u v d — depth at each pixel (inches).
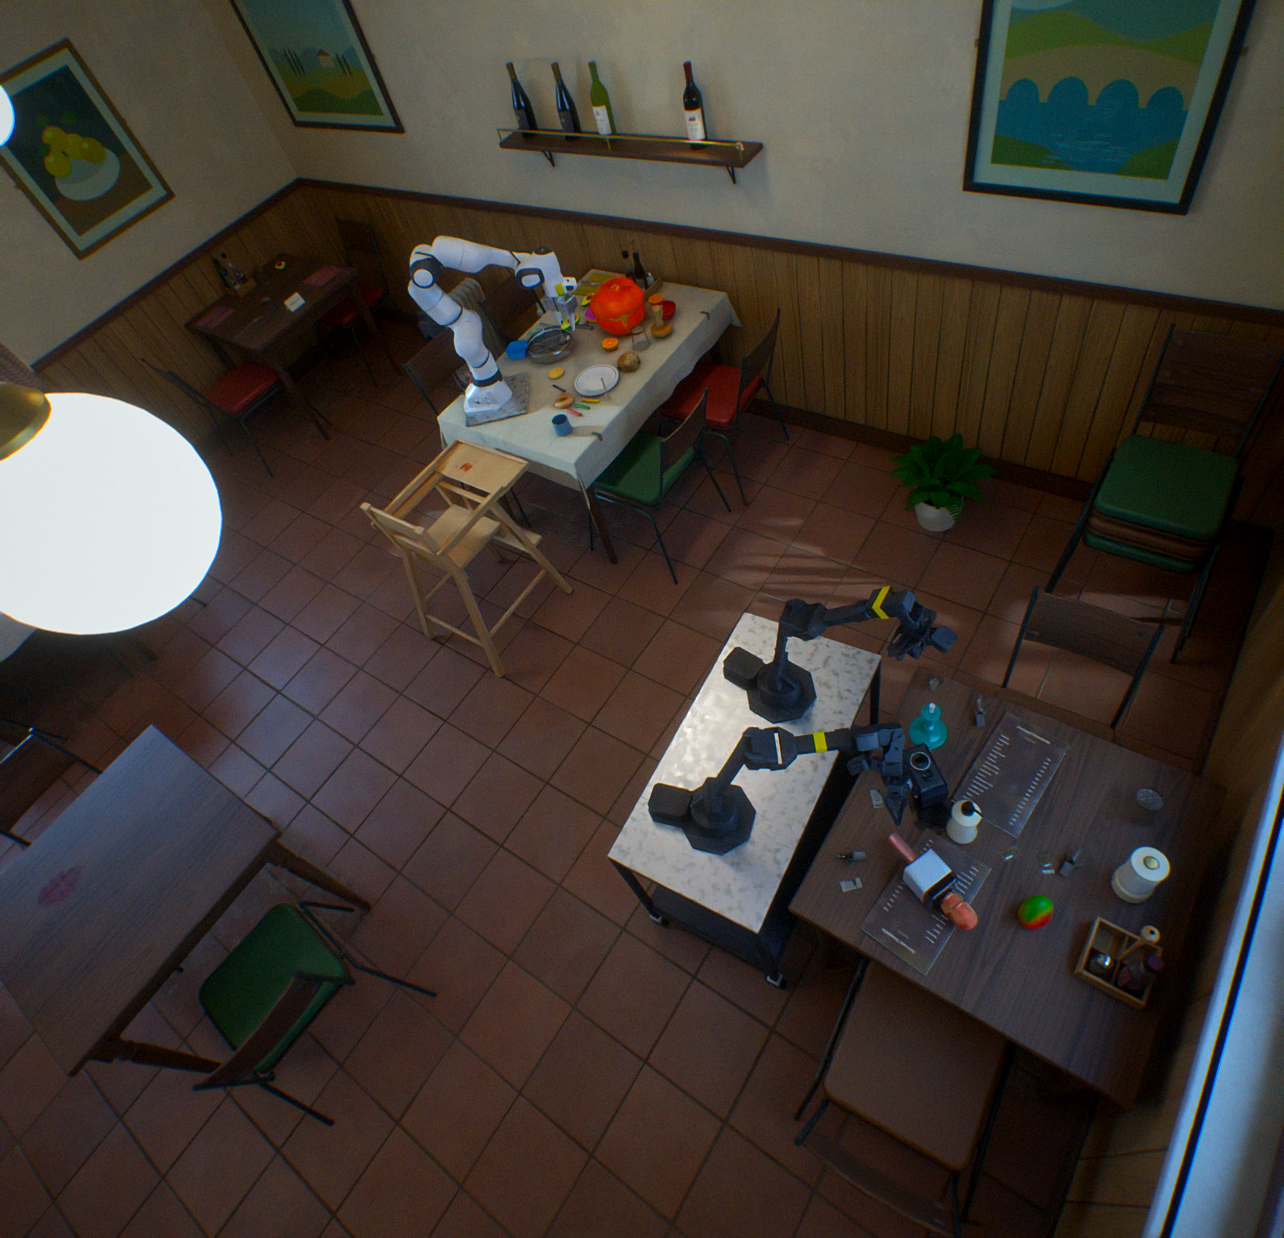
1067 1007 66.80
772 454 157.15
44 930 93.06
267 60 167.04
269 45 163.04
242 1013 93.53
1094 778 77.74
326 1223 94.15
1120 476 104.80
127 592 31.09
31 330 161.23
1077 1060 64.42
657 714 127.12
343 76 157.68
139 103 162.62
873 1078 76.27
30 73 146.05
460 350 123.64
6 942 93.17
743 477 155.07
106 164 161.34
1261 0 75.59
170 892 92.53
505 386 134.95
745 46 108.59
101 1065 111.72
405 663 144.99
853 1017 79.82
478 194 162.54
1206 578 101.37
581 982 104.85
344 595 159.27
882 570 134.59
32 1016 86.68
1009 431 132.32
